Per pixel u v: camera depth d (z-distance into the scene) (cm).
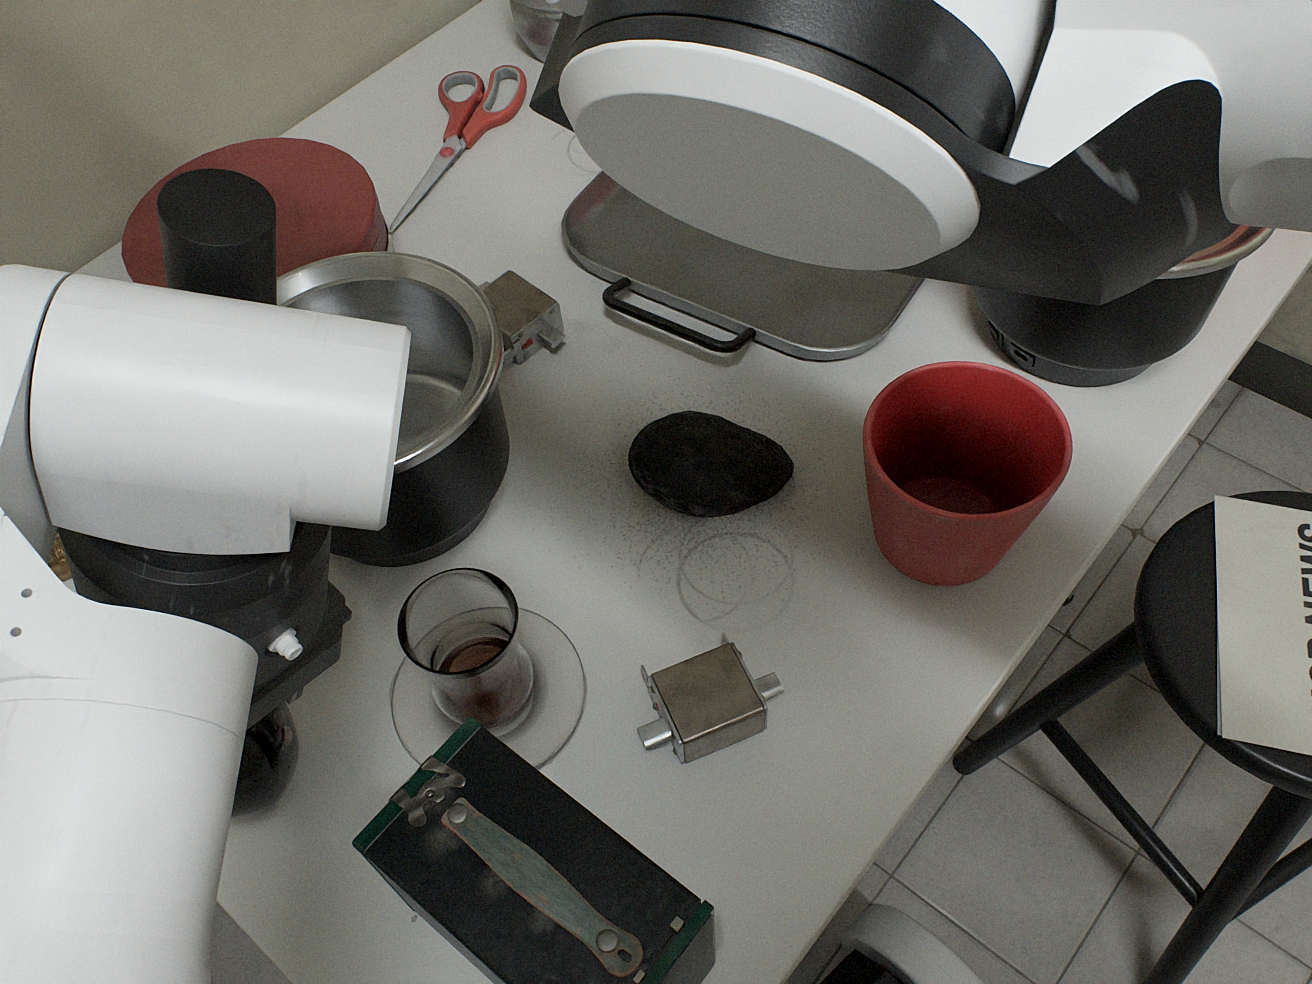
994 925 123.1
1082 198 17.7
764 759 59.0
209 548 34.2
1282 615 93.1
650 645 63.3
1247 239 60.3
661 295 76.9
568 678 61.1
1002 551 60.6
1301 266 76.5
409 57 97.9
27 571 26.9
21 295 30.0
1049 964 120.5
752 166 18.6
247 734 52.5
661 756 59.5
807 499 68.3
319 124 93.2
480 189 87.0
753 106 16.4
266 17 87.6
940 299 77.0
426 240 84.1
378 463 31.6
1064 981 119.4
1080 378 70.6
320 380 31.2
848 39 16.0
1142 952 120.5
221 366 30.6
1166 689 91.4
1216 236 20.5
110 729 25.9
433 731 59.9
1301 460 155.3
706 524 67.7
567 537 67.9
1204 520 99.0
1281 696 89.0
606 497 69.4
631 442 71.7
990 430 63.5
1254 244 60.1
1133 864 125.8
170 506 32.3
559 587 65.9
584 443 71.9
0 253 81.0
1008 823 129.4
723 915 54.6
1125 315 63.7
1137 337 65.2
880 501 59.1
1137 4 16.7
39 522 32.0
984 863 127.0
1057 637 142.5
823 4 16.0
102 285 31.3
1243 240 60.5
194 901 26.4
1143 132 17.0
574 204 82.1
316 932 55.5
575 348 76.7
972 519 55.4
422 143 90.8
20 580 26.8
